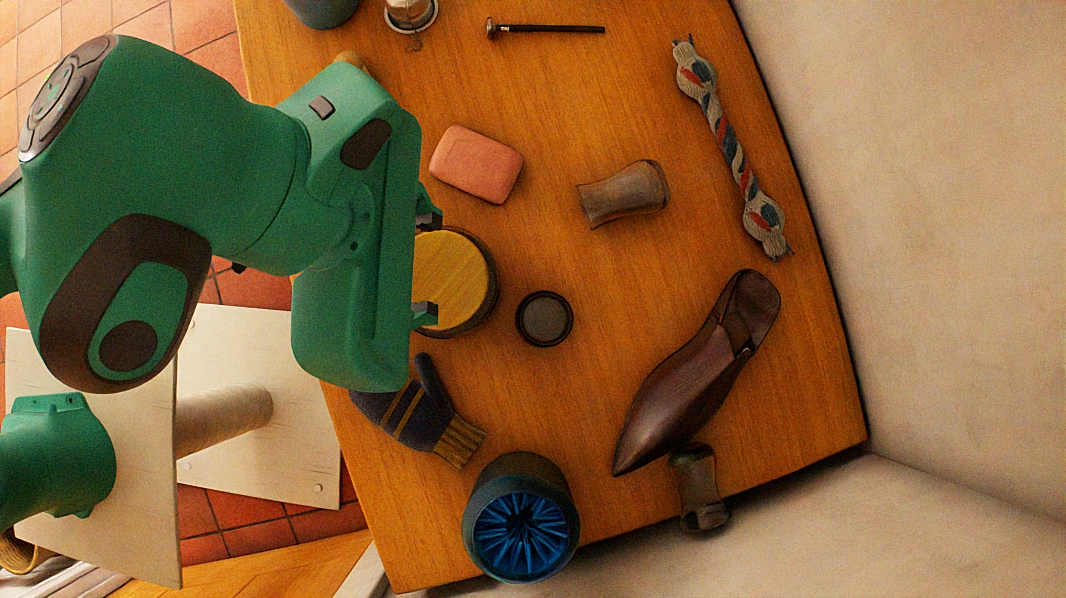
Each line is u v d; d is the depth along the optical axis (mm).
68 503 701
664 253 734
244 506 1476
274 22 741
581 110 739
